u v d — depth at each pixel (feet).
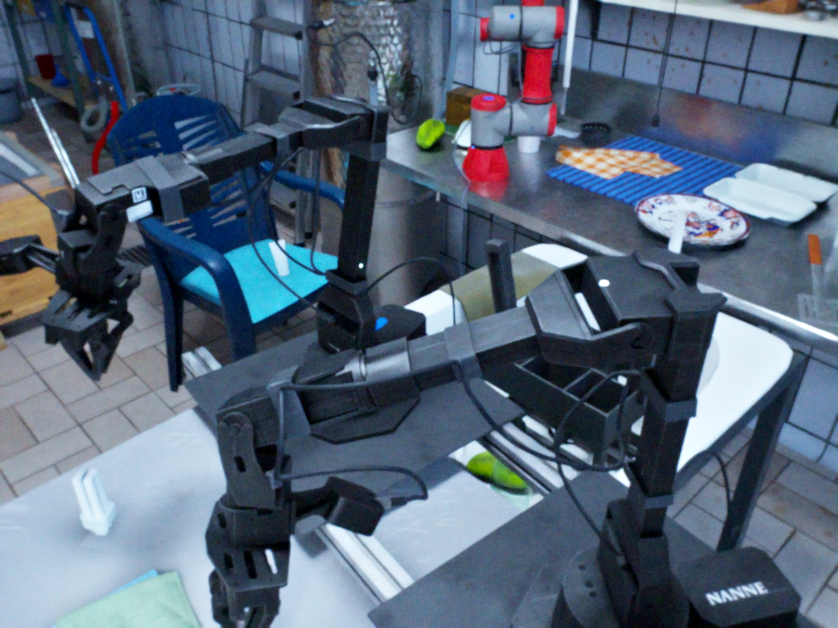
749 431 7.571
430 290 9.973
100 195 2.348
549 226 5.742
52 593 2.905
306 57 9.840
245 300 6.660
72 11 12.867
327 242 9.234
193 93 11.201
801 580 6.039
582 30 7.506
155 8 13.292
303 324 9.271
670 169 6.624
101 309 2.566
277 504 1.885
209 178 2.569
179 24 13.774
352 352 1.961
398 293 9.261
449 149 7.117
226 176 2.615
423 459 3.320
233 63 12.863
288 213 12.059
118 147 7.024
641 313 1.659
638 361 4.083
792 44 6.097
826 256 5.261
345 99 3.039
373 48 7.582
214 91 13.737
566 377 4.573
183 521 3.213
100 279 2.488
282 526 1.938
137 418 7.757
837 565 6.172
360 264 3.295
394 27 7.548
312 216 11.961
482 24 6.432
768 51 6.256
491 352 1.765
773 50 6.224
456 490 3.365
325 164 8.605
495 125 6.213
